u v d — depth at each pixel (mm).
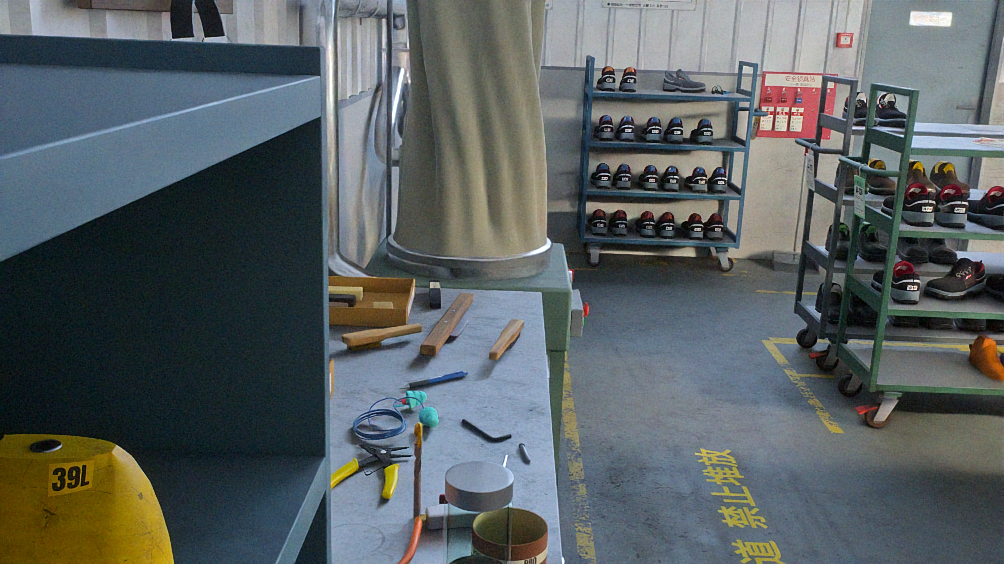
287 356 756
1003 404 4040
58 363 761
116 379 763
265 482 729
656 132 5863
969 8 6137
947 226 3552
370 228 3664
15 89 482
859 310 4385
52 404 770
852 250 3926
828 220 6404
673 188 5951
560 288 2547
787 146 6282
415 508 1232
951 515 3080
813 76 6149
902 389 3660
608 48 6141
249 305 745
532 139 2611
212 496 706
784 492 3190
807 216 4530
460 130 2531
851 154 6282
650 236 6045
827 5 6066
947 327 4319
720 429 3676
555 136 6293
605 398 3941
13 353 759
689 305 5323
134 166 364
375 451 1405
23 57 699
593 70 5739
